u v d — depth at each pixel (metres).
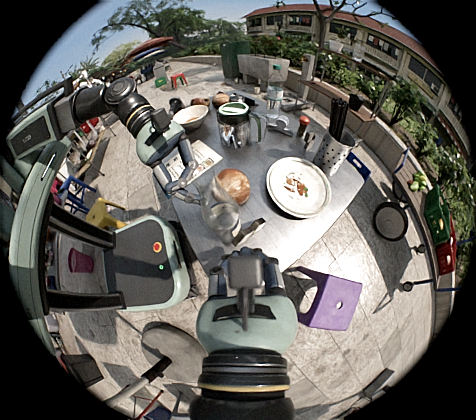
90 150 1.153
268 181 0.349
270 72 1.395
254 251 0.185
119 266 0.511
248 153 0.430
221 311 0.083
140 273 0.502
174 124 0.188
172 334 0.482
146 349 0.389
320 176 0.354
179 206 0.359
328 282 0.415
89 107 0.103
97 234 0.454
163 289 0.473
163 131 0.171
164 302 0.445
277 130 0.479
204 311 0.090
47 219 0.151
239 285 0.059
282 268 0.275
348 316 0.323
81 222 0.363
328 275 0.431
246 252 0.192
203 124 0.531
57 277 0.211
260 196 0.358
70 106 0.070
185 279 0.547
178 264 0.551
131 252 0.549
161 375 0.210
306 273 0.597
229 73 2.096
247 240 0.310
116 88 0.115
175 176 0.405
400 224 0.490
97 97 0.102
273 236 0.309
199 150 0.449
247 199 0.356
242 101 0.473
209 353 0.055
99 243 0.467
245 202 0.353
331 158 0.322
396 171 0.472
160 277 0.497
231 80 2.205
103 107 0.129
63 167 0.853
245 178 0.335
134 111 0.147
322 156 0.346
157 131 0.156
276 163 0.374
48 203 0.164
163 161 0.446
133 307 0.417
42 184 0.086
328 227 0.306
